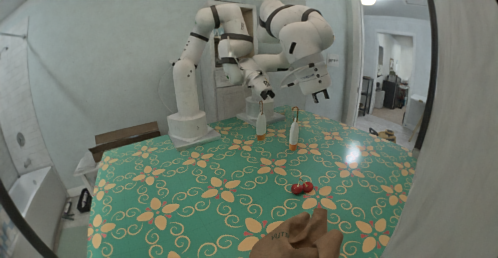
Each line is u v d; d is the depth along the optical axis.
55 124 1.085
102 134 1.401
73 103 1.164
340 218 0.289
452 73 0.122
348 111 1.617
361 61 1.371
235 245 0.261
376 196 0.320
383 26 2.580
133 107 1.537
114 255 0.208
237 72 0.577
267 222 0.306
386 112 3.745
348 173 0.417
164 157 0.539
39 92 0.876
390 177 0.368
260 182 0.419
